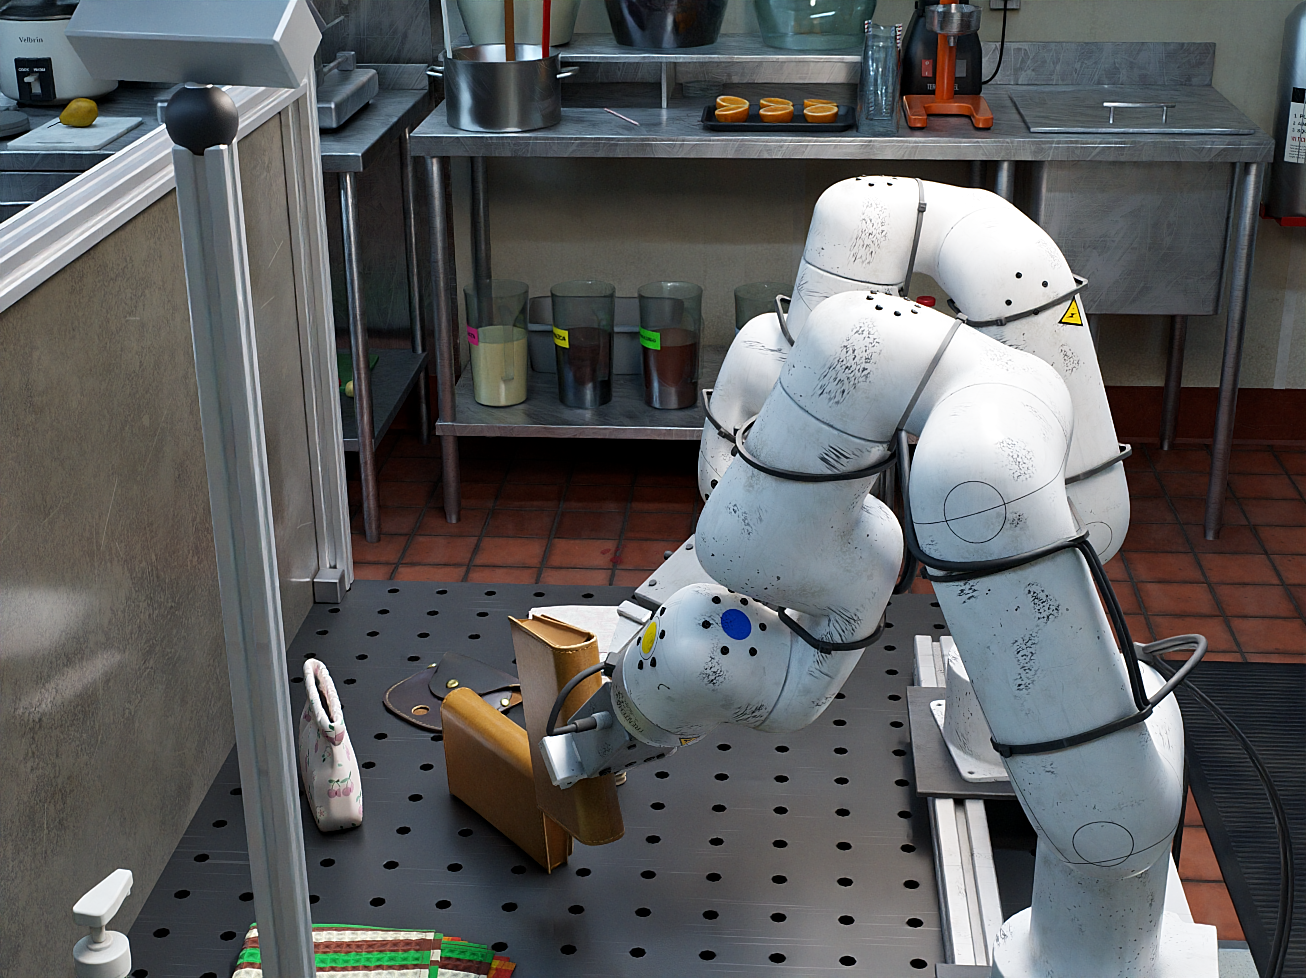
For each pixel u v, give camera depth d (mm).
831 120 3884
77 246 1191
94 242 1219
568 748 1261
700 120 4006
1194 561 4026
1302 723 3349
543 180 4568
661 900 1425
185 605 1510
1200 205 3891
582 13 4405
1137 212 3907
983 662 957
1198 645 1005
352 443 4073
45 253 1156
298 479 1850
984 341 1027
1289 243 4486
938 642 1825
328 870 1467
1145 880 1093
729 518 1076
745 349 1413
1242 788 3145
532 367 4489
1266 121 4379
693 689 1117
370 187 4605
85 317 1283
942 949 1365
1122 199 3898
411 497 4406
